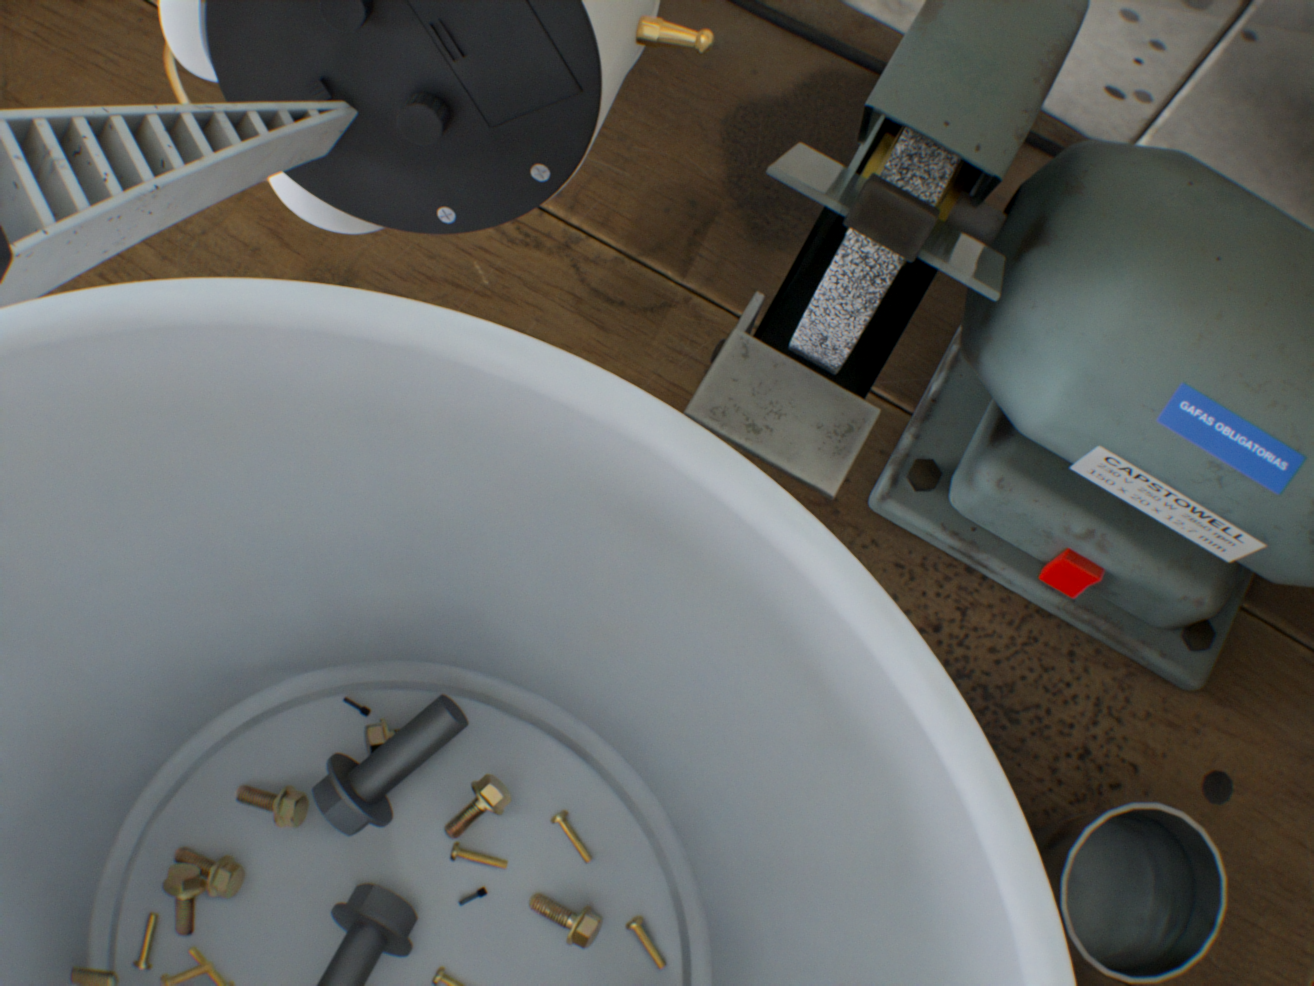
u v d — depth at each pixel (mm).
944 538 613
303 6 360
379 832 579
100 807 540
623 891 580
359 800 555
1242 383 456
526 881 578
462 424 288
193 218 645
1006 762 608
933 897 276
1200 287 456
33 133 303
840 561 246
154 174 329
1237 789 611
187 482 340
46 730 450
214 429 308
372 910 547
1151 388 465
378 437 310
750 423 507
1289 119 592
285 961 564
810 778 335
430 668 600
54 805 493
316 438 316
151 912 565
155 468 325
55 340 251
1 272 281
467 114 373
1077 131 686
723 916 537
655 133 668
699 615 324
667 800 566
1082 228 468
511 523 349
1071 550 571
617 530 310
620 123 669
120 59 662
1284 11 537
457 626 508
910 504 614
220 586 435
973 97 429
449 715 554
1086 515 559
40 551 346
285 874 573
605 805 588
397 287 642
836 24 689
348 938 544
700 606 318
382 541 402
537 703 600
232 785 580
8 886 474
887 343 599
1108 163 480
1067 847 537
